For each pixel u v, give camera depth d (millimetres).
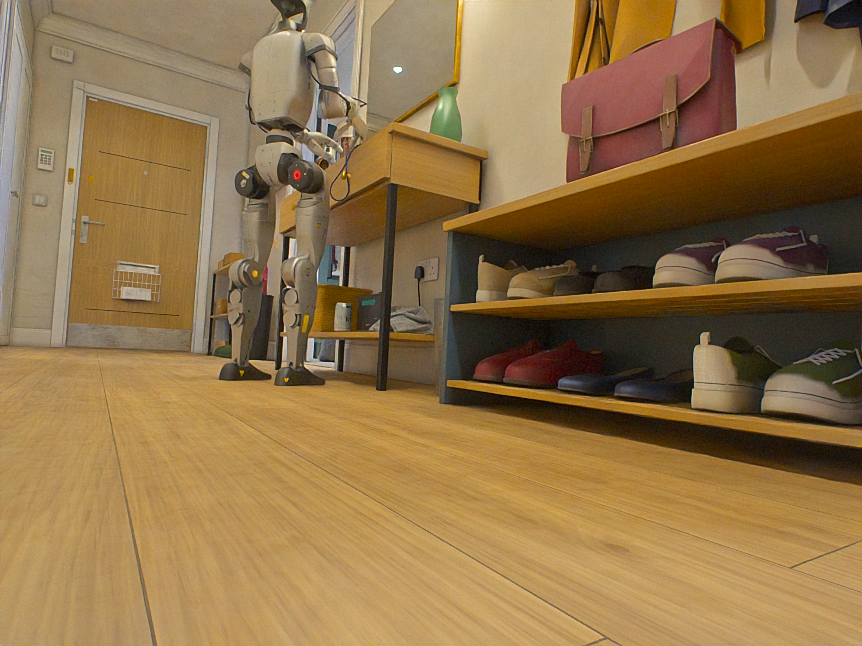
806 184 856
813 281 646
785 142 701
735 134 725
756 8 1088
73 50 4251
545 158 1597
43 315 4123
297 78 1660
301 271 1617
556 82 1581
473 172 1791
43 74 4142
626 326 1275
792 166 783
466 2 2022
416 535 369
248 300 1738
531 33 1692
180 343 4651
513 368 1139
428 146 1694
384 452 656
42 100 4137
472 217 1227
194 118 4719
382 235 2387
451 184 1741
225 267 4318
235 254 4401
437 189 1710
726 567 339
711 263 853
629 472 613
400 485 502
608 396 1000
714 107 842
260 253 1778
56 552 309
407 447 698
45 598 256
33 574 280
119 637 226
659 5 1286
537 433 884
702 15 1200
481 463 621
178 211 4657
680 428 1053
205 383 1537
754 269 750
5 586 265
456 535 373
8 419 755
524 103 1696
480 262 1251
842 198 916
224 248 4860
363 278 2630
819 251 844
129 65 4464
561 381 1017
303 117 1723
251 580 286
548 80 1610
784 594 303
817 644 250
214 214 4817
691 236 1151
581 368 1202
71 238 4227
